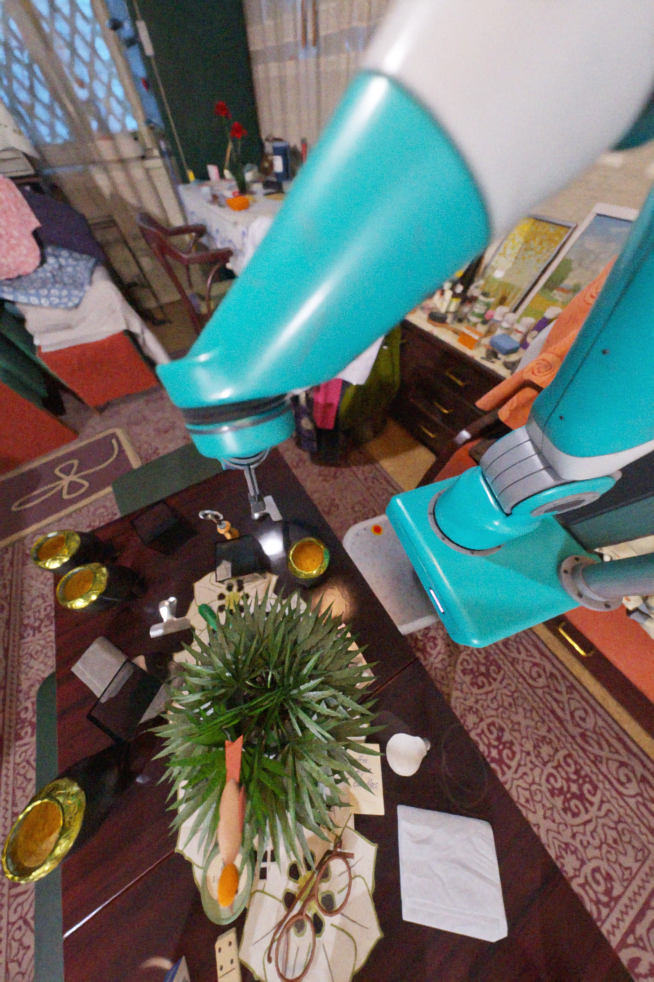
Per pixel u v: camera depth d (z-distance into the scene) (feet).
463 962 0.853
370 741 1.144
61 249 4.356
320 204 0.234
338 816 1.028
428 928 0.889
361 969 0.852
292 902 0.925
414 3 0.171
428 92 0.180
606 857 2.137
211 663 1.015
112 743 1.165
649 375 0.425
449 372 3.221
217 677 0.813
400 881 0.943
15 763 2.540
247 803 0.678
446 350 3.078
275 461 2.007
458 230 0.234
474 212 0.224
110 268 6.830
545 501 0.804
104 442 4.811
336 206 0.230
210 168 4.871
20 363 4.261
